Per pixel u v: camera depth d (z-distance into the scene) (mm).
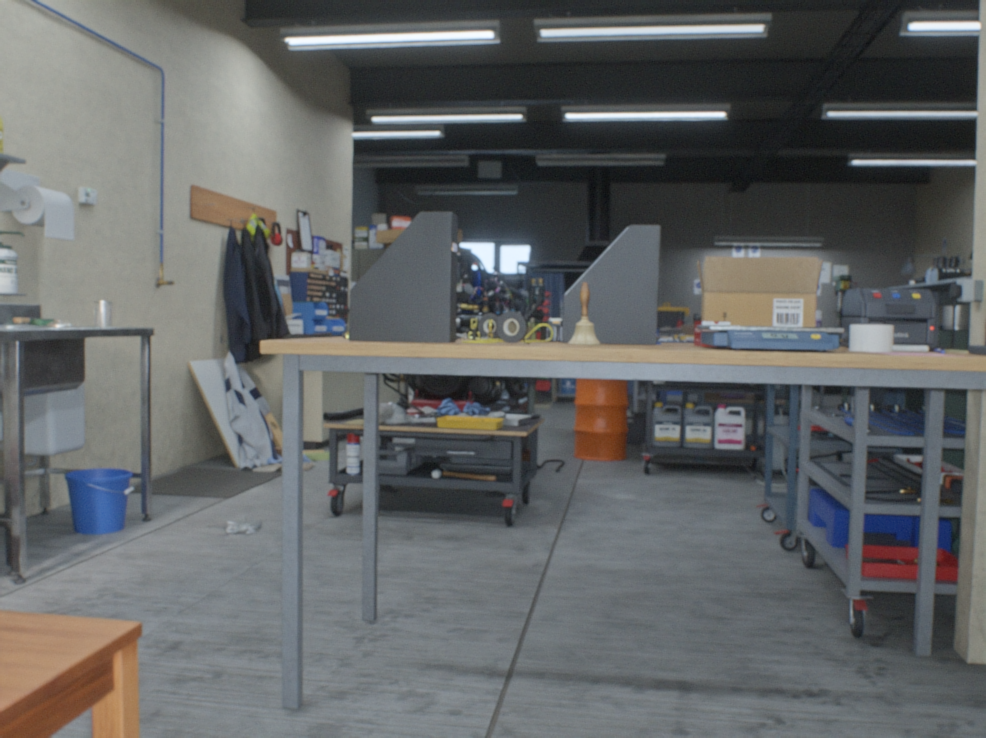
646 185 14004
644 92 8484
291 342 2124
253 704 2232
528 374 2087
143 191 5180
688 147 10869
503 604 3080
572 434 7837
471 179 13801
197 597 3080
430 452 4316
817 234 13652
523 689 2363
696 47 7958
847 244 13593
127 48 4957
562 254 14251
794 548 3866
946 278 3147
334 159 8510
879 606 3106
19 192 3991
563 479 5574
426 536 4035
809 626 2892
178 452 5679
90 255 4682
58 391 3962
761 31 6007
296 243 7580
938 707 2267
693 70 8406
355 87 8902
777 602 3144
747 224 13802
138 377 5186
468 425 4278
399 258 2227
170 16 5408
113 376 4929
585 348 2021
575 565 3595
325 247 8305
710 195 13865
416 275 2224
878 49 7847
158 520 4230
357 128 9606
